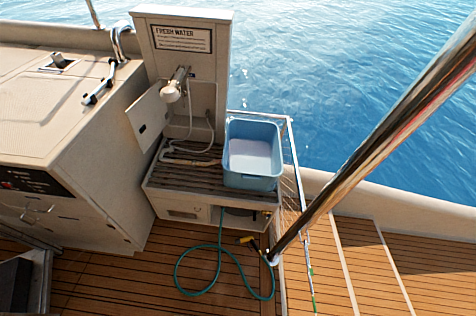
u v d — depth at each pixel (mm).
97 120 702
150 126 970
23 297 932
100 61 945
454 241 2106
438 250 2037
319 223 1672
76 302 1065
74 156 618
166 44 826
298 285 1365
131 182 998
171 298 1092
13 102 701
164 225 1363
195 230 1348
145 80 1023
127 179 955
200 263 1214
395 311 1486
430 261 1963
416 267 1921
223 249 1243
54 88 772
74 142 608
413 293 1776
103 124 736
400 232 2156
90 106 703
